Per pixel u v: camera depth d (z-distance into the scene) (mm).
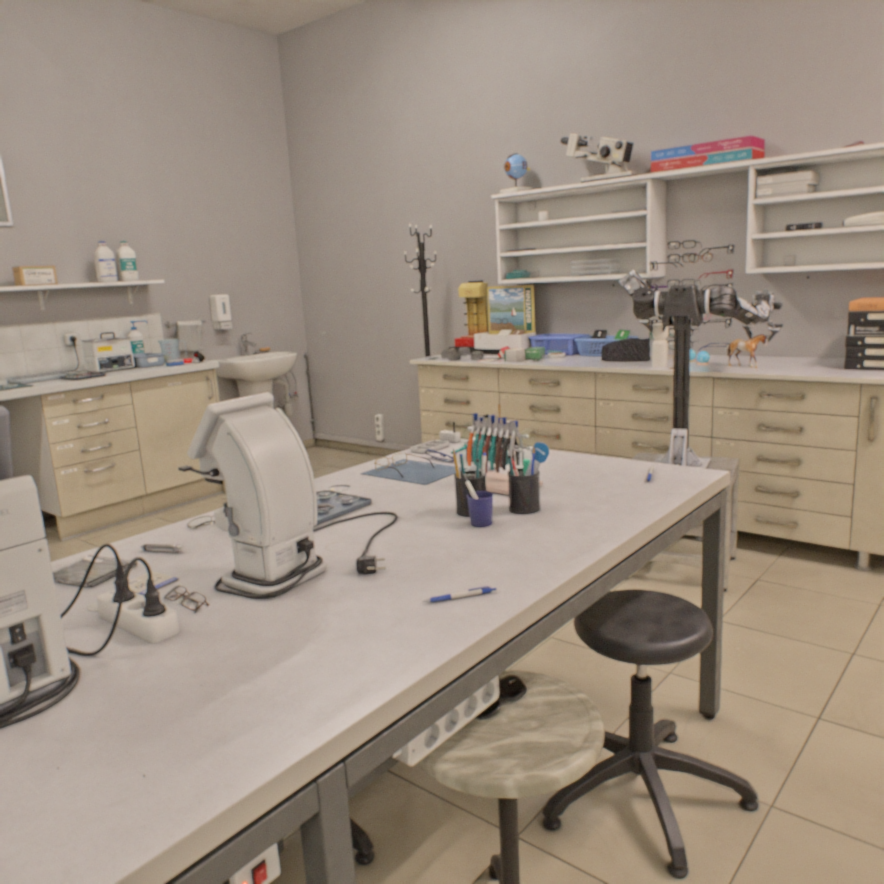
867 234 3422
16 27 4215
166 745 978
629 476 2092
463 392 4355
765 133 3608
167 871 800
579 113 4184
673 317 3075
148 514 4577
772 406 3271
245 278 5549
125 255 4659
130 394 4345
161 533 1828
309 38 5351
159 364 4632
